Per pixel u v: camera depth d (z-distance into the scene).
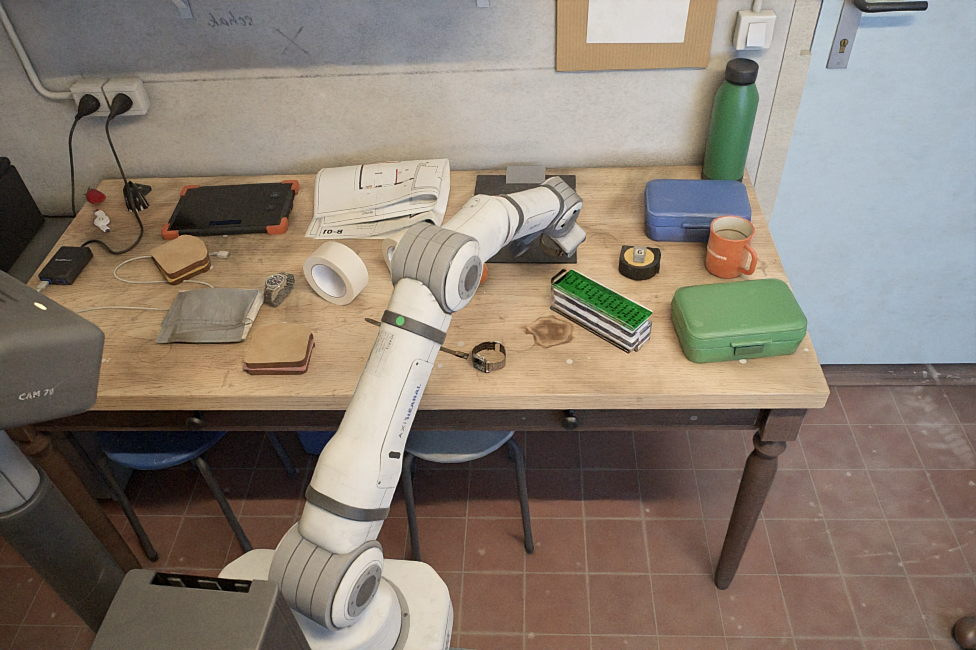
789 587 1.798
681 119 1.693
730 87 1.538
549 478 2.055
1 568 1.940
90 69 1.662
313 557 0.888
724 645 1.708
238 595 0.602
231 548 1.949
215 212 1.693
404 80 1.654
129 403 1.338
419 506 2.012
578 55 1.587
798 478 2.015
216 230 1.644
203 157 1.810
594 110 1.686
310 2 1.542
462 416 1.388
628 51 1.577
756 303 1.306
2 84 1.695
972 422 2.116
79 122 1.756
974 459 2.028
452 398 1.294
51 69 1.666
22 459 0.588
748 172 1.782
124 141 1.787
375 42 1.596
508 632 1.755
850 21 1.545
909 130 1.718
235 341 1.397
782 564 1.841
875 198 1.848
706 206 1.516
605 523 1.947
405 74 1.644
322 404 1.319
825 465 2.040
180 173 1.844
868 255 1.970
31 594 1.883
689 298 1.324
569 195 1.221
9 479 0.575
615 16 1.526
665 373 1.300
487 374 1.319
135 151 1.805
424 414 1.388
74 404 0.520
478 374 1.320
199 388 1.329
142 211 1.738
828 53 1.601
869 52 1.596
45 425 1.456
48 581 0.659
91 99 1.648
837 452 2.068
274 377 1.339
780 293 1.321
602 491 2.017
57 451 1.551
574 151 1.761
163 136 1.774
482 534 1.942
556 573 1.855
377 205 1.634
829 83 1.647
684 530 1.921
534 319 1.413
